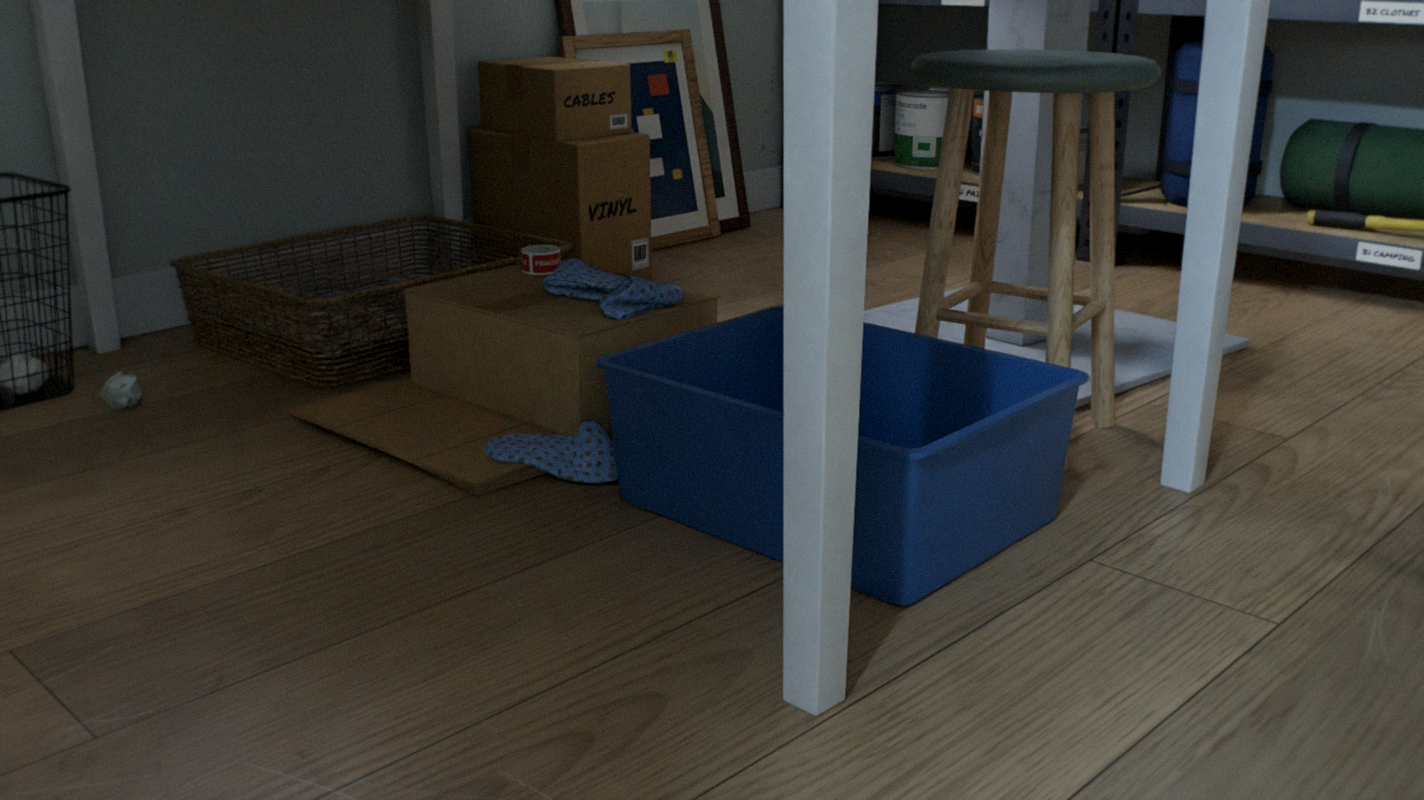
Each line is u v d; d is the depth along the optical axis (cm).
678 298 163.0
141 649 114.0
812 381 95.4
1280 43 249.1
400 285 183.9
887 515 118.3
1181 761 98.0
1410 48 233.4
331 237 229.0
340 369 188.8
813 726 102.7
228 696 106.8
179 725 102.8
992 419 121.8
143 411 173.0
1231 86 132.0
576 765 97.8
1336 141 229.6
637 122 260.4
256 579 126.7
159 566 129.4
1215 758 98.3
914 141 282.2
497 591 124.4
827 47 87.0
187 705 105.5
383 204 234.8
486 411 166.4
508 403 163.7
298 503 144.2
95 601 122.4
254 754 99.1
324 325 191.2
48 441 162.4
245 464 155.1
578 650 113.9
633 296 158.4
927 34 304.0
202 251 213.1
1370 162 224.9
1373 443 160.9
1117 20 239.6
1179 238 269.1
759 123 298.4
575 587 125.2
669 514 139.3
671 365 147.3
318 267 217.9
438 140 231.6
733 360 154.8
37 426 167.6
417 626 118.0
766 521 129.4
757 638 115.9
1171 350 193.6
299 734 101.7
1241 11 129.4
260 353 189.2
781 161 306.5
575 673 110.3
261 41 212.0
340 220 229.5
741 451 128.8
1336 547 132.9
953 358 144.8
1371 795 93.8
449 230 226.8
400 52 230.3
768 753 99.3
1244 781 95.6
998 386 141.6
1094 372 164.4
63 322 198.5
